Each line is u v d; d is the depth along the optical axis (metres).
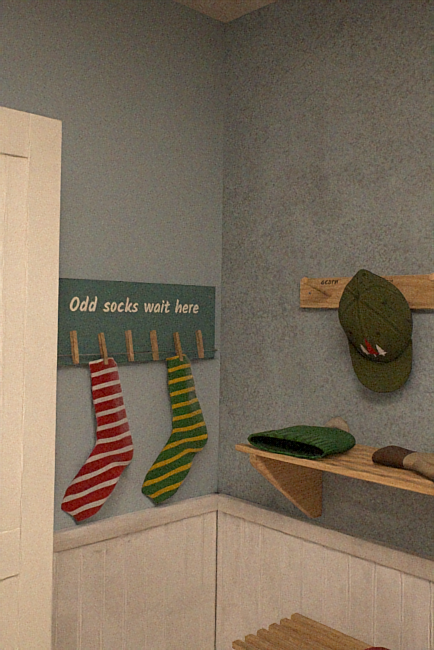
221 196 1.792
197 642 1.730
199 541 1.735
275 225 1.654
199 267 1.737
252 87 1.723
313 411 1.553
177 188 1.686
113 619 1.549
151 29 1.630
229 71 1.788
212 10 1.729
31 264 1.138
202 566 1.745
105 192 1.537
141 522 1.582
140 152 1.606
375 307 1.292
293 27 1.627
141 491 1.606
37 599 1.145
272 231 1.660
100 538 1.508
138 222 1.601
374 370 1.378
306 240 1.581
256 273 1.697
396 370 1.341
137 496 1.598
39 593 1.147
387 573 1.400
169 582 1.665
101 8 1.530
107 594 1.538
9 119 1.111
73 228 1.478
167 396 1.662
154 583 1.633
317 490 1.514
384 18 1.439
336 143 1.524
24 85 1.398
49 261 1.162
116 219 1.557
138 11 1.603
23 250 1.135
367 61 1.468
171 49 1.673
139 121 1.604
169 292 1.639
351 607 1.463
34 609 1.141
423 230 1.359
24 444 1.129
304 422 1.571
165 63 1.660
